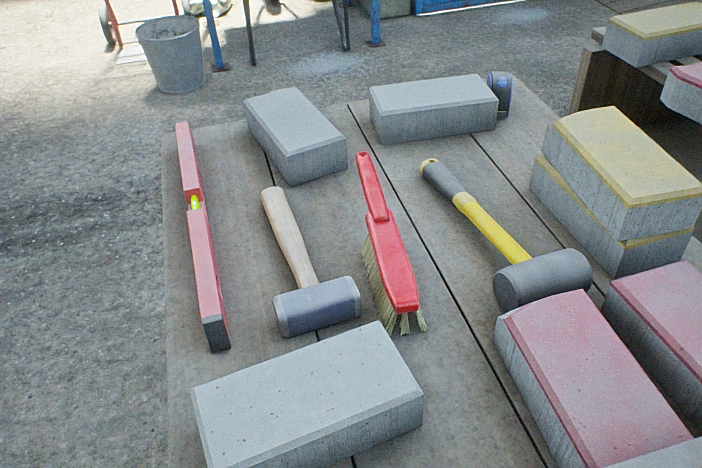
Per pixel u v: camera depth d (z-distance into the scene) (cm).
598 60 112.8
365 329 56.9
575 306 58.0
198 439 55.1
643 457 40.6
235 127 99.9
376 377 52.6
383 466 52.4
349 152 92.4
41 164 229.6
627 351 53.5
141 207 205.0
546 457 52.3
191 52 261.9
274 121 88.9
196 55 265.6
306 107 91.9
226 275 72.1
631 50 100.7
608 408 49.2
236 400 51.4
